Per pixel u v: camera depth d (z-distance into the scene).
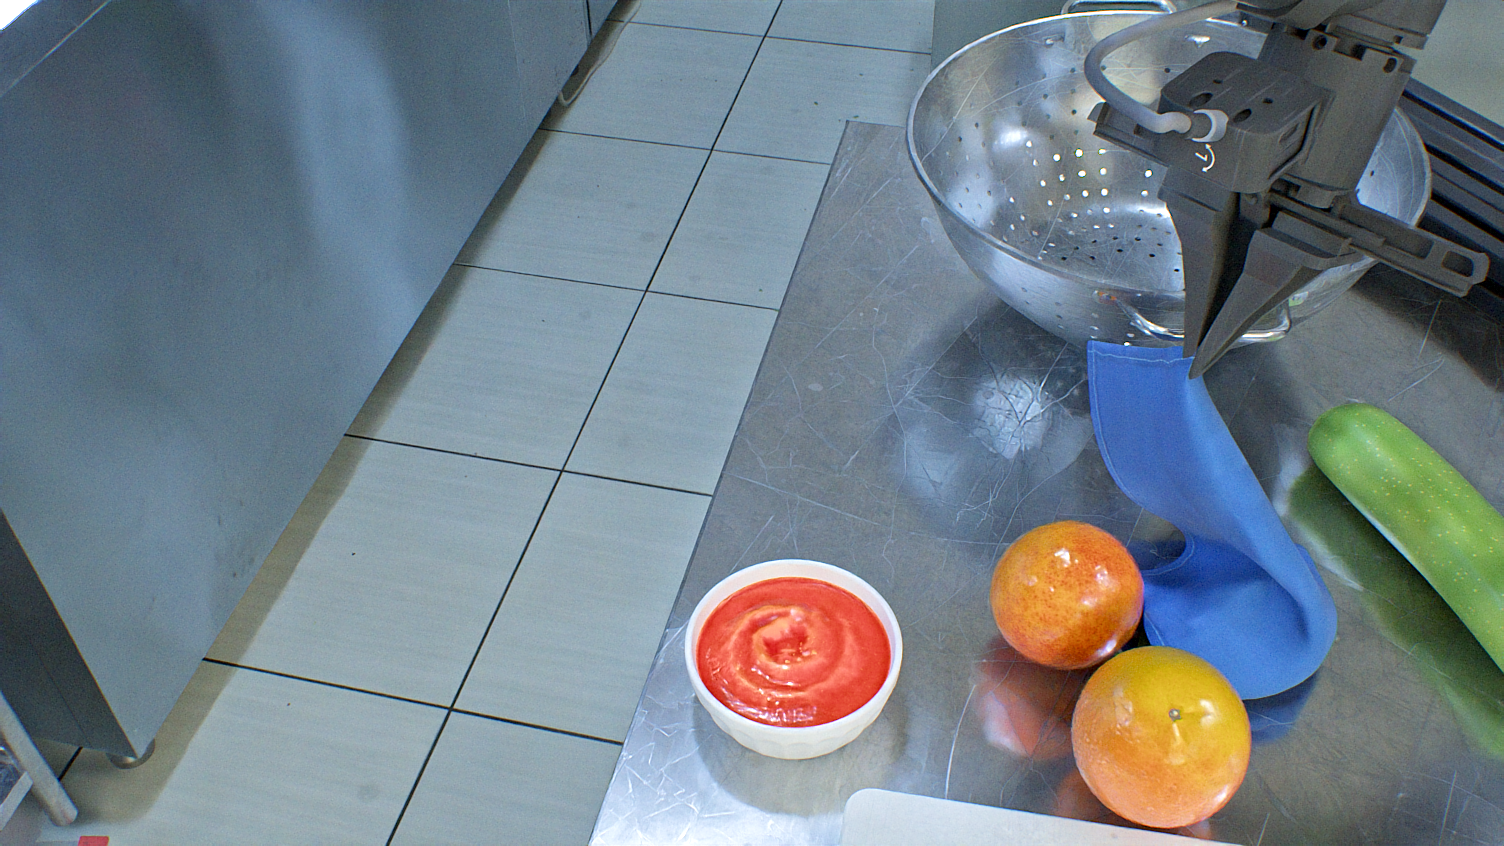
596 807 1.625
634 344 2.188
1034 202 0.935
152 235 1.427
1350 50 0.569
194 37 1.445
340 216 1.795
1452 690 0.696
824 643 0.680
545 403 2.099
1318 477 0.798
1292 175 0.580
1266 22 0.991
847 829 0.633
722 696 0.663
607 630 1.803
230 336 1.593
